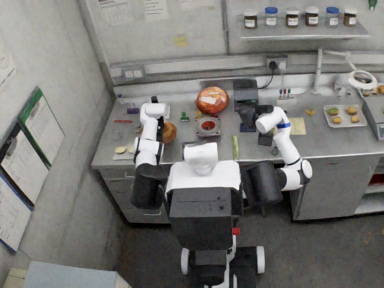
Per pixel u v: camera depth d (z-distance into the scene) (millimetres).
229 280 1729
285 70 2047
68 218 1600
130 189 2003
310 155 1647
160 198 1126
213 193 1007
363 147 1629
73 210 1665
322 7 1696
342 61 1910
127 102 2065
